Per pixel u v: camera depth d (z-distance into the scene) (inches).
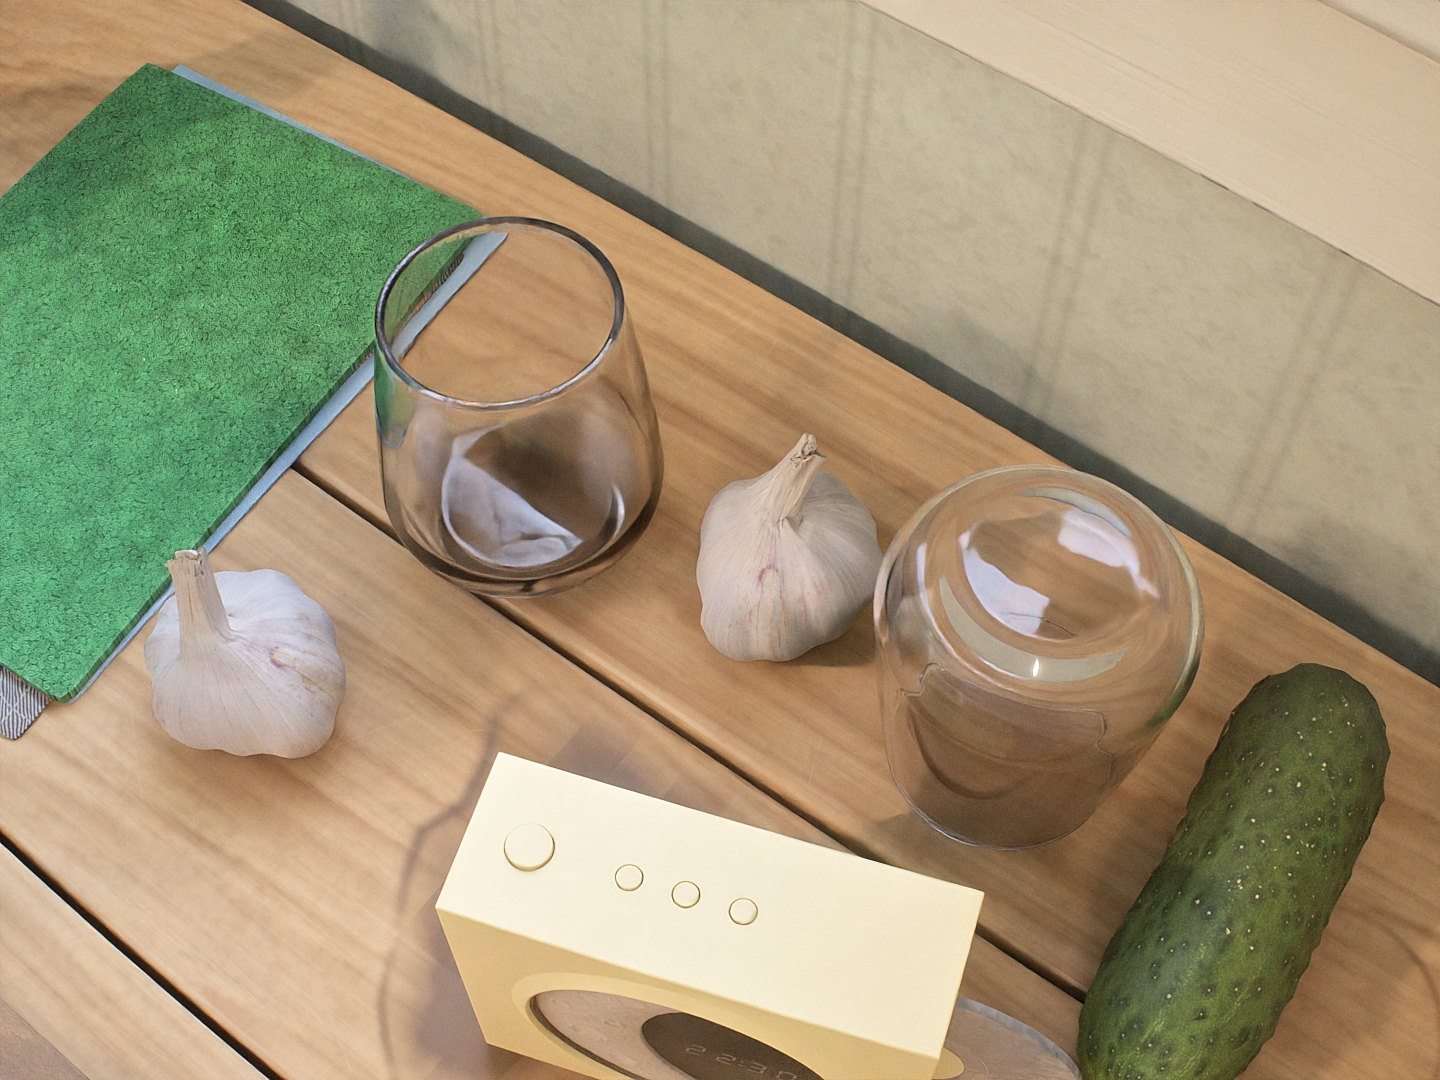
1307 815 18.30
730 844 15.81
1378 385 20.02
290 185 25.03
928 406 23.38
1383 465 20.87
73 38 27.11
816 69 22.25
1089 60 18.38
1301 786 18.44
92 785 20.35
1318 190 17.66
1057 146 20.61
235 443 22.65
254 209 24.78
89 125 25.72
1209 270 20.48
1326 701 19.05
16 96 26.42
